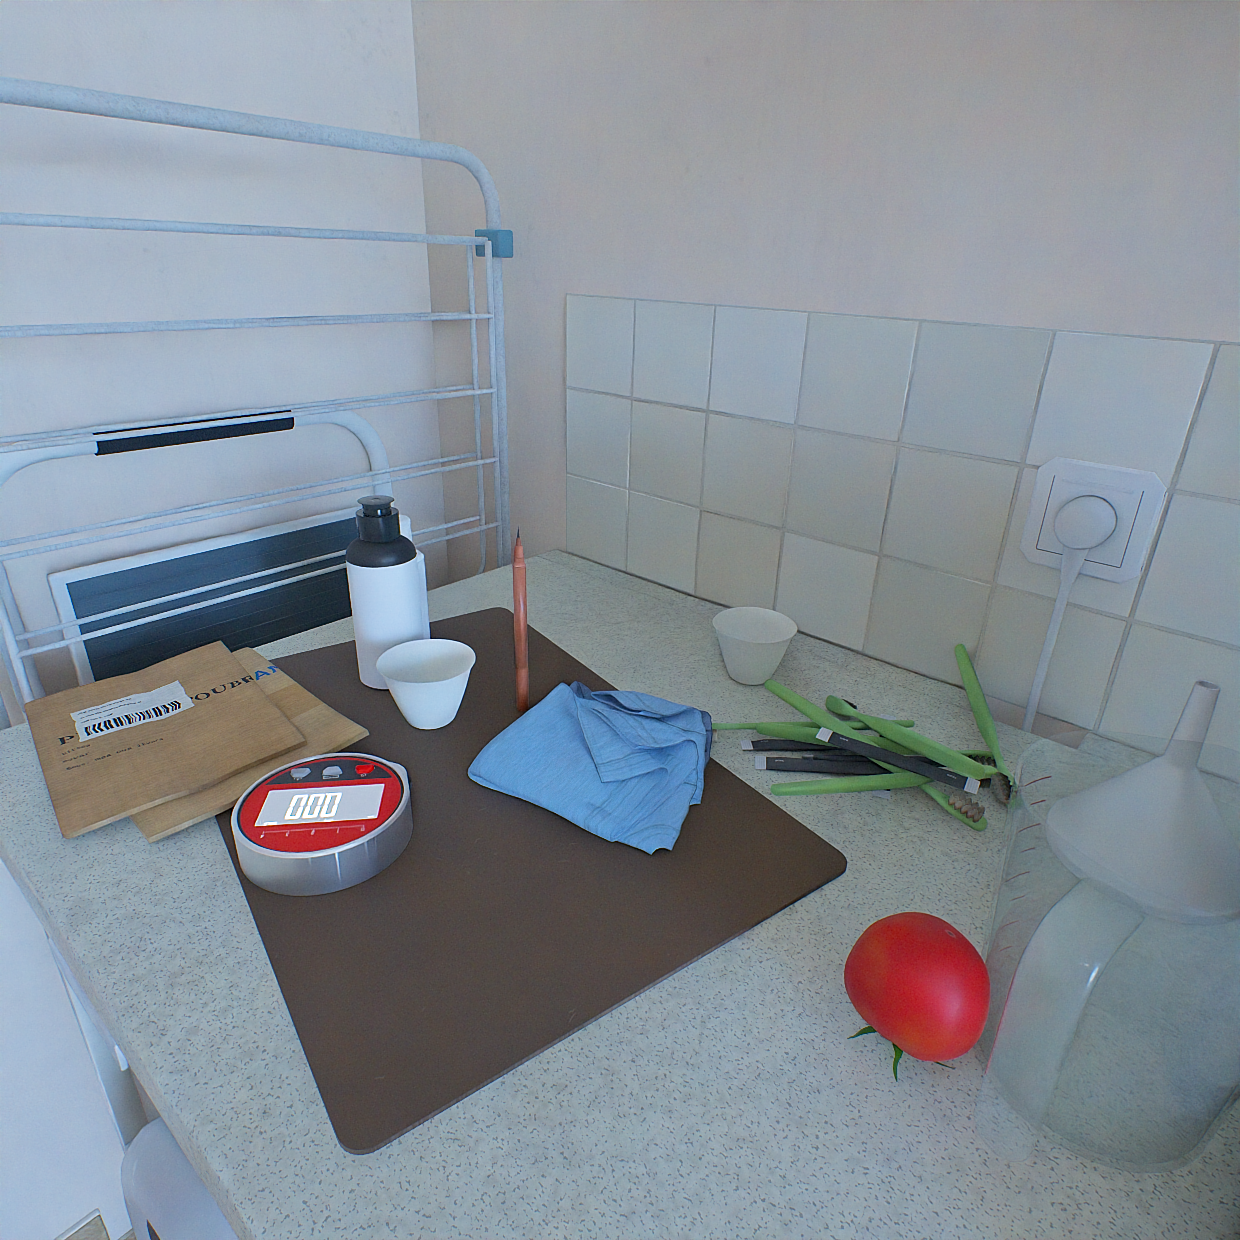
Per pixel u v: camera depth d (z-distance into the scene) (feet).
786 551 2.561
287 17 2.662
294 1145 1.077
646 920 1.448
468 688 2.198
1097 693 2.066
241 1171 1.045
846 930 1.456
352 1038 1.214
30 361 2.406
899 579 2.335
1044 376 1.938
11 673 2.164
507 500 3.262
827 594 2.508
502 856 1.590
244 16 2.568
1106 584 1.979
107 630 2.214
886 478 2.272
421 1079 1.157
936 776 1.765
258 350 2.901
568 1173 1.055
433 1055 1.192
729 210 2.364
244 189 2.713
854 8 1.987
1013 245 1.911
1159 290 1.753
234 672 2.149
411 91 3.054
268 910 1.442
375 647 2.111
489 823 1.681
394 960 1.349
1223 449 1.748
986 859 1.643
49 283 2.387
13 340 2.361
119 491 2.690
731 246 2.394
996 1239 1.000
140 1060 1.194
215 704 2.012
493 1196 1.027
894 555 2.322
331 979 1.310
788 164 2.209
